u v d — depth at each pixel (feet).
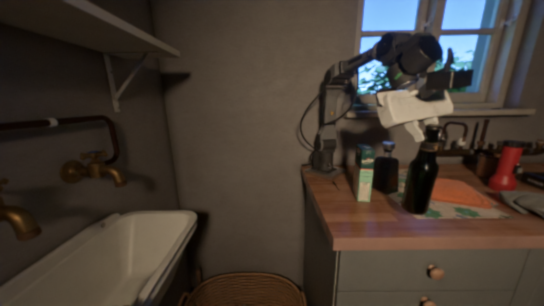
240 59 2.951
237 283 3.757
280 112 3.141
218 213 3.594
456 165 3.244
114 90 2.106
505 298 1.840
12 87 1.285
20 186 1.318
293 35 2.867
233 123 3.188
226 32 2.862
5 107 1.249
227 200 3.529
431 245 1.585
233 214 3.598
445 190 2.181
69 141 1.640
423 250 1.713
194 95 3.083
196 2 2.770
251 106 3.120
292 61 2.954
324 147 2.837
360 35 3.195
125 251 2.060
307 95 3.074
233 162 3.351
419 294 1.833
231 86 3.047
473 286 1.807
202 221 3.637
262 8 2.785
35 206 1.399
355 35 2.863
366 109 3.315
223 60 2.955
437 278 1.676
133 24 2.426
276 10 2.790
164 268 1.443
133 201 2.380
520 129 3.189
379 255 1.728
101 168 1.620
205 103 3.112
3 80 1.242
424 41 1.342
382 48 1.647
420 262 1.744
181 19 2.824
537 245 1.580
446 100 1.570
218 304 3.985
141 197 2.526
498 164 2.340
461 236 1.576
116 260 1.966
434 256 1.728
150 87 2.748
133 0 2.433
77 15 1.146
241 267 3.888
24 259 1.333
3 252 1.230
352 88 3.233
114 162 2.103
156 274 1.391
